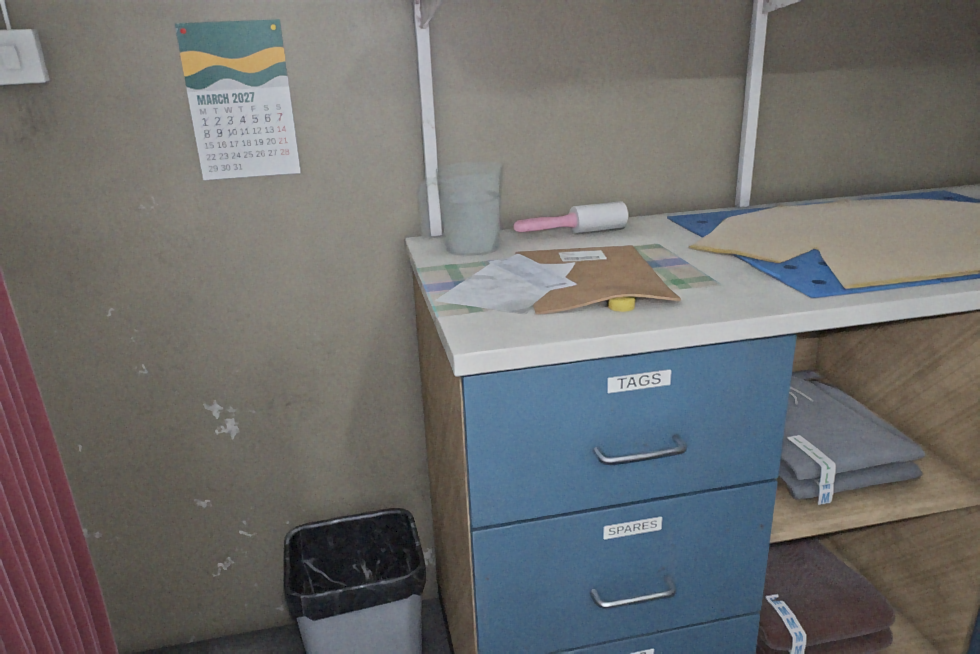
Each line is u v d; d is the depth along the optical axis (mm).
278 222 1402
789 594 1487
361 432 1601
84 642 984
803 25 1473
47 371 1415
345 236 1438
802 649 1410
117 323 1409
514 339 981
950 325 1360
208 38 1264
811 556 1605
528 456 1032
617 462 1021
